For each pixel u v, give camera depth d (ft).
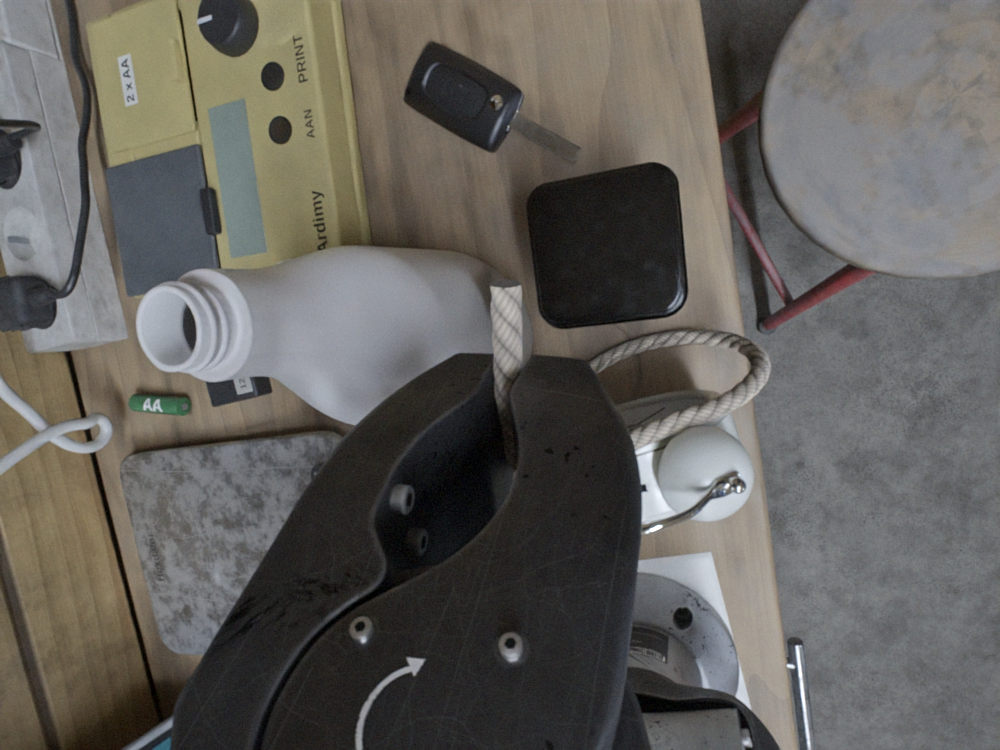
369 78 1.092
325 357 0.625
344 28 1.093
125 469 1.385
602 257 0.744
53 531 1.380
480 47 1.015
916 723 3.236
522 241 1.043
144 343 0.518
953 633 3.107
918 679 3.199
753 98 1.873
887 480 3.102
